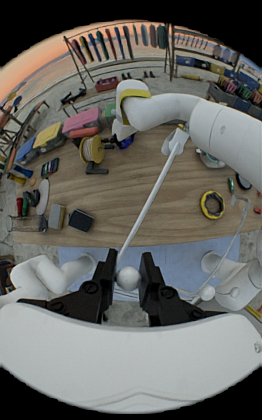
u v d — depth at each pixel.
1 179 1.799
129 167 0.449
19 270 0.243
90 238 0.448
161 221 0.414
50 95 2.001
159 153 0.436
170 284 0.540
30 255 1.365
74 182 0.482
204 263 0.508
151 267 0.075
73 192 0.478
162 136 0.442
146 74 1.358
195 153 0.414
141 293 0.074
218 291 0.237
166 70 1.391
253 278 0.145
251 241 0.933
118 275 0.076
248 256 0.922
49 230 0.484
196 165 0.410
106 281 0.060
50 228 0.484
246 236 0.955
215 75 1.172
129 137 0.464
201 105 0.088
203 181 0.401
